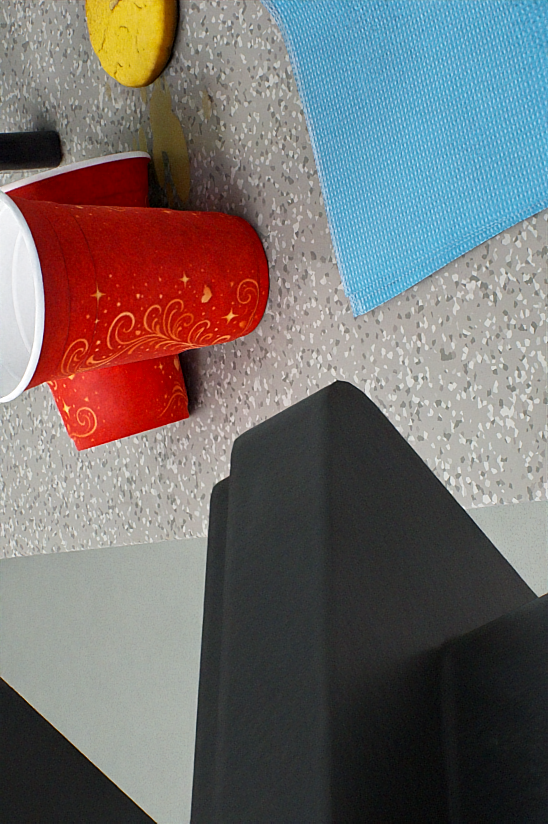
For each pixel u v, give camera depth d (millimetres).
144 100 884
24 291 825
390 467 91
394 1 729
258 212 824
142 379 850
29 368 760
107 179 844
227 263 808
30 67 965
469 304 722
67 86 939
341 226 769
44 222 765
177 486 898
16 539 1032
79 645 2957
